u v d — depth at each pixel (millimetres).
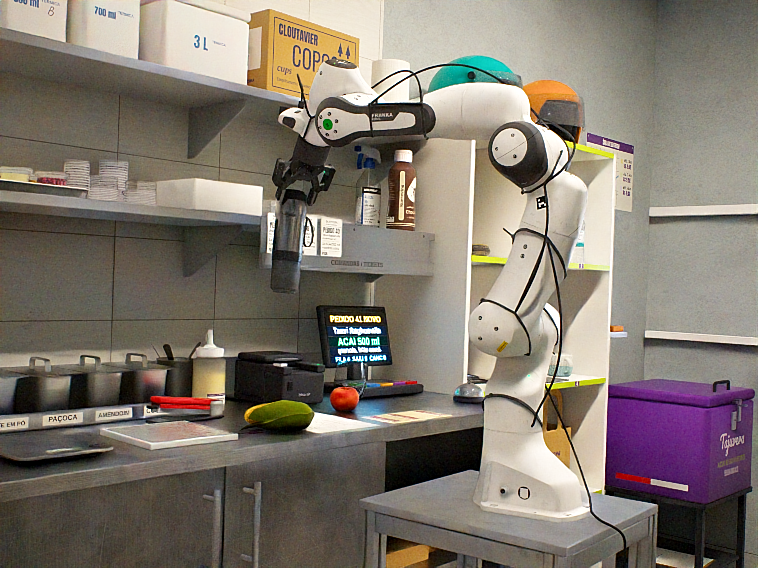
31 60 1812
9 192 1668
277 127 2496
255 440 1723
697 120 4049
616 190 3943
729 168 3946
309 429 1869
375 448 1971
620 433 3588
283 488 1775
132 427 1750
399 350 2736
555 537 1467
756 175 3866
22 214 1964
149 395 1961
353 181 2725
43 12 1772
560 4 3569
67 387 1817
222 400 1978
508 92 1667
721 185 3968
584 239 3259
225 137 2365
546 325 1677
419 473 2570
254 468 1718
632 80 4033
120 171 2076
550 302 3350
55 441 1548
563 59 3597
